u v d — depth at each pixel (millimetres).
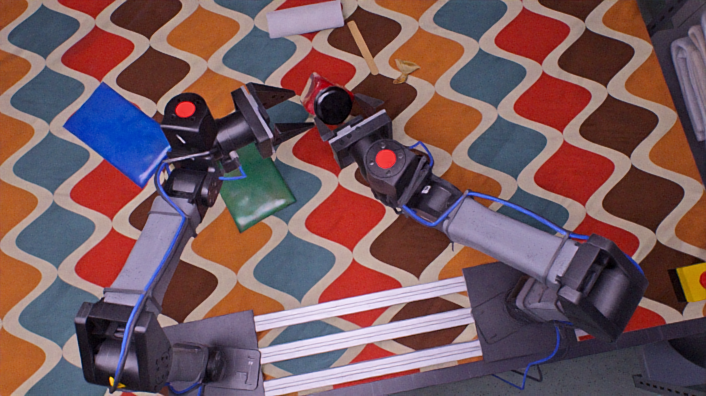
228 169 857
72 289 1065
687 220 1049
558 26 1159
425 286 1009
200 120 687
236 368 972
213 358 859
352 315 1031
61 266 1077
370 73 1150
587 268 567
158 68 1173
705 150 1282
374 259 1055
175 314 1045
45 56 1191
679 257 1033
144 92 1161
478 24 1168
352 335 993
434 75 1143
